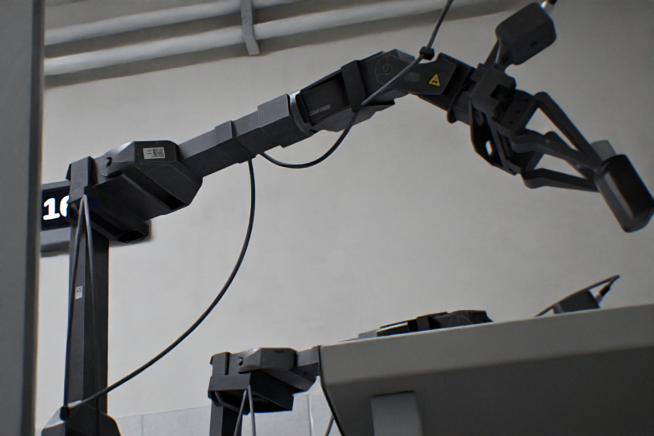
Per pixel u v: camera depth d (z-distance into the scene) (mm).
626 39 2959
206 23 3210
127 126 3118
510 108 1320
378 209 2886
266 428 2700
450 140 2929
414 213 2865
